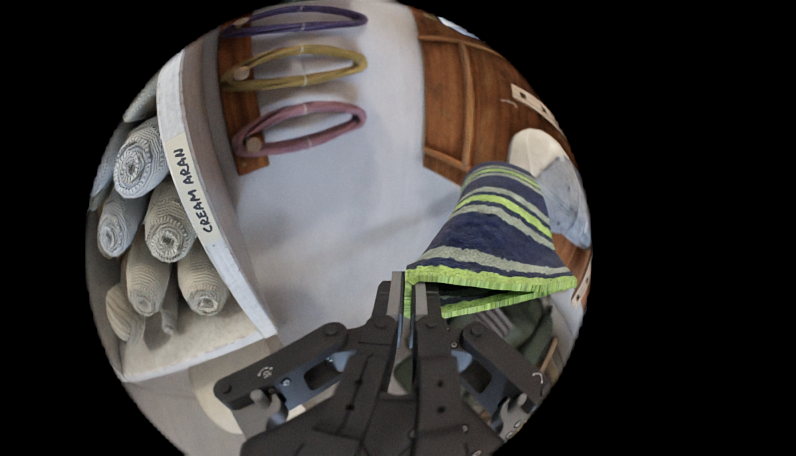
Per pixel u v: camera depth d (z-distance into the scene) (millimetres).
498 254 101
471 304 103
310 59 273
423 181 623
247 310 181
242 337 203
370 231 632
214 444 509
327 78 272
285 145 313
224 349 198
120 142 75
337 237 580
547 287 66
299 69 280
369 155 476
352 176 490
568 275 59
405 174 568
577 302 154
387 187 564
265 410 57
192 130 94
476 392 58
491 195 135
